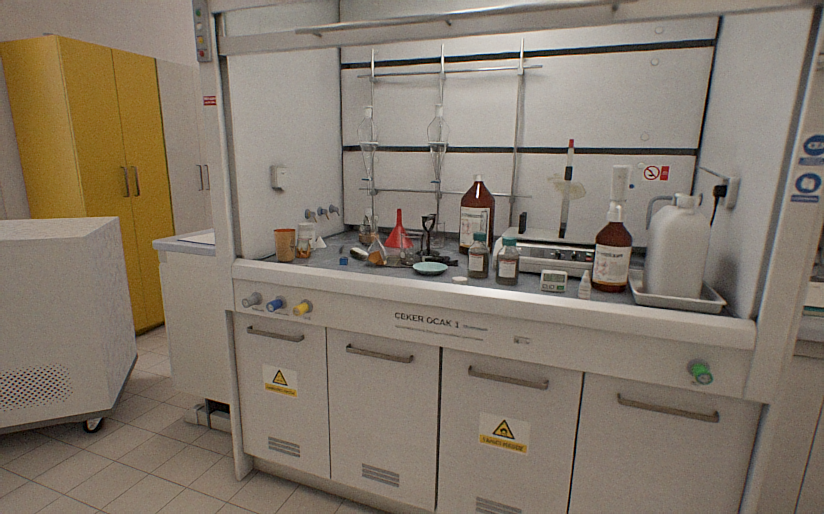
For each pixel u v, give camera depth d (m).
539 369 1.218
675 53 1.551
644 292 1.278
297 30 1.177
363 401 1.462
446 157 1.926
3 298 1.736
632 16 0.955
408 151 2.097
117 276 2.237
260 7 1.263
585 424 1.204
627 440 1.172
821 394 1.101
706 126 1.547
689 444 1.117
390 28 1.151
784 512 1.189
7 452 1.876
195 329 1.951
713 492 1.120
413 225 2.050
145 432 2.022
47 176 2.681
